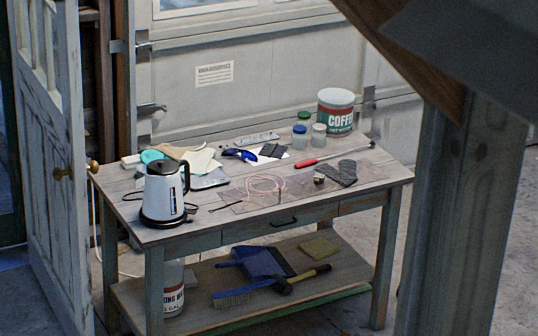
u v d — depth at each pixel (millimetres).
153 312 3841
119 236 5049
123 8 4486
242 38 4837
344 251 4595
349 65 5224
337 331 4508
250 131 5070
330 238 4684
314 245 4617
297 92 5144
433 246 1942
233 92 4956
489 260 1961
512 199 1909
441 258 1927
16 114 4463
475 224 1891
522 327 4589
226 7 4709
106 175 4036
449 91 1736
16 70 4285
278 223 3955
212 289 4302
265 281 4243
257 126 5077
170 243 3745
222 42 4794
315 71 5137
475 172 1825
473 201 1859
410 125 5629
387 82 5403
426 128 1884
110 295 4319
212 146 4285
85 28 4551
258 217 3832
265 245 4611
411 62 1665
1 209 5275
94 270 4836
